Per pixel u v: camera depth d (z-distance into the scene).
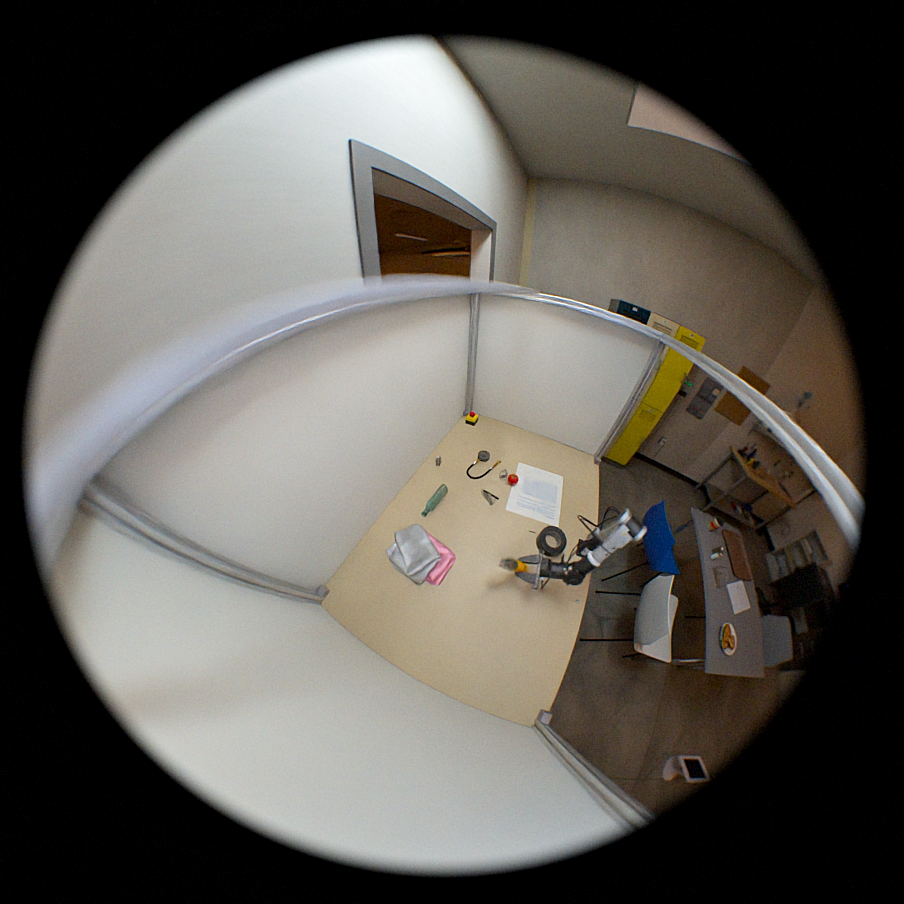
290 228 0.227
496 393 1.306
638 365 0.717
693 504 1.638
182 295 0.134
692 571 1.101
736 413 1.020
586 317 0.727
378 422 0.708
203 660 0.087
